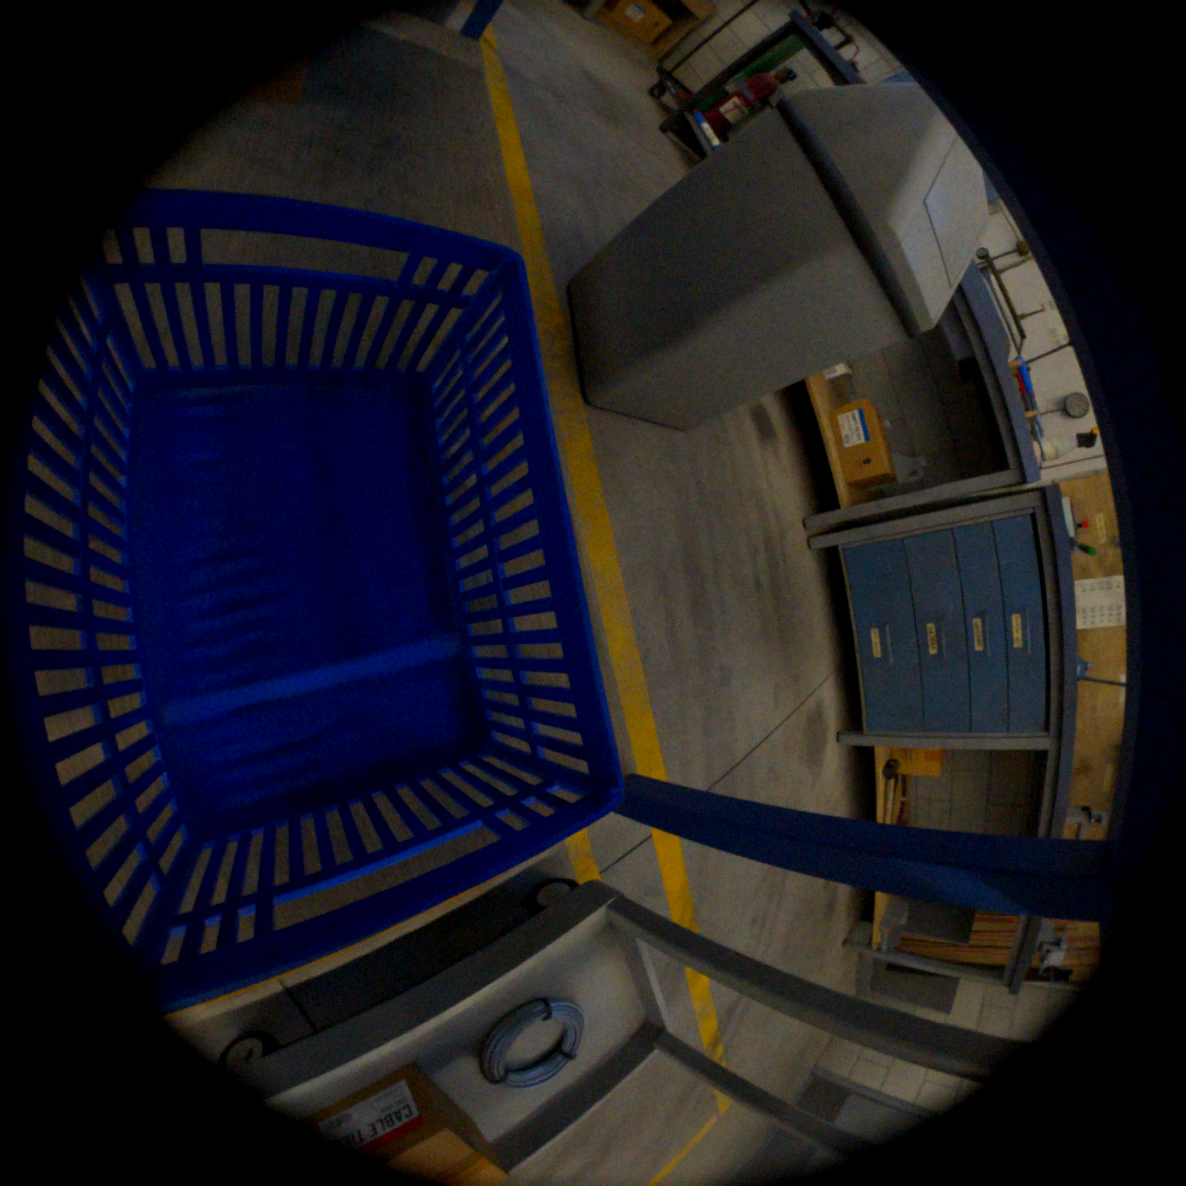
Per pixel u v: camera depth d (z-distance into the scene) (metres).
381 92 0.373
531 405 0.262
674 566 0.975
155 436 0.234
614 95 1.258
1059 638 0.888
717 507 1.128
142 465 0.227
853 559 1.385
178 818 0.198
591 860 0.719
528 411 0.265
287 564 0.312
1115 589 1.044
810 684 1.395
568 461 0.810
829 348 0.677
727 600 1.100
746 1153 0.944
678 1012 0.804
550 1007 0.436
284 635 0.304
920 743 1.267
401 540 0.385
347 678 0.336
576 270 0.902
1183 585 0.110
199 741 0.241
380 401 0.380
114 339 0.156
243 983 0.218
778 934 1.144
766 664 1.199
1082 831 0.899
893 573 1.283
